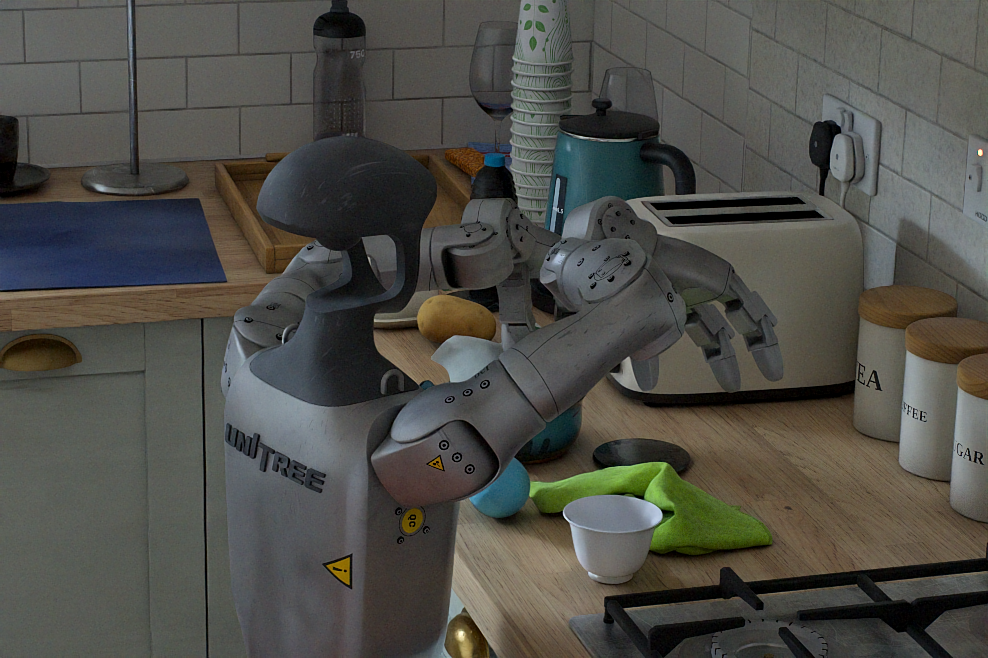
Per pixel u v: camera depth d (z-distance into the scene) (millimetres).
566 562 2297
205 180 3555
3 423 3104
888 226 2827
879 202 2845
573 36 3765
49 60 3557
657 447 2555
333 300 2102
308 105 3682
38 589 3182
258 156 3681
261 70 3647
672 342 2025
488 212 2384
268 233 3272
